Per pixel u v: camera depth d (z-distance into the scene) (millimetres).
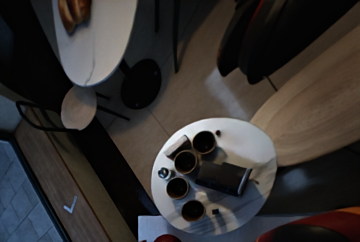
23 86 2583
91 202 1750
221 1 1515
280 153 1055
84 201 1641
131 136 1940
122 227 1919
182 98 1645
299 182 1372
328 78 1005
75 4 1207
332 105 1001
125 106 1917
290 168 1381
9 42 2506
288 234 465
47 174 1807
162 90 1716
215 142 896
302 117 1024
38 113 1919
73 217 1730
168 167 1121
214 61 1520
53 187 1794
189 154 991
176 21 1377
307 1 363
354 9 1323
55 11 1338
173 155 1028
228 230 1016
